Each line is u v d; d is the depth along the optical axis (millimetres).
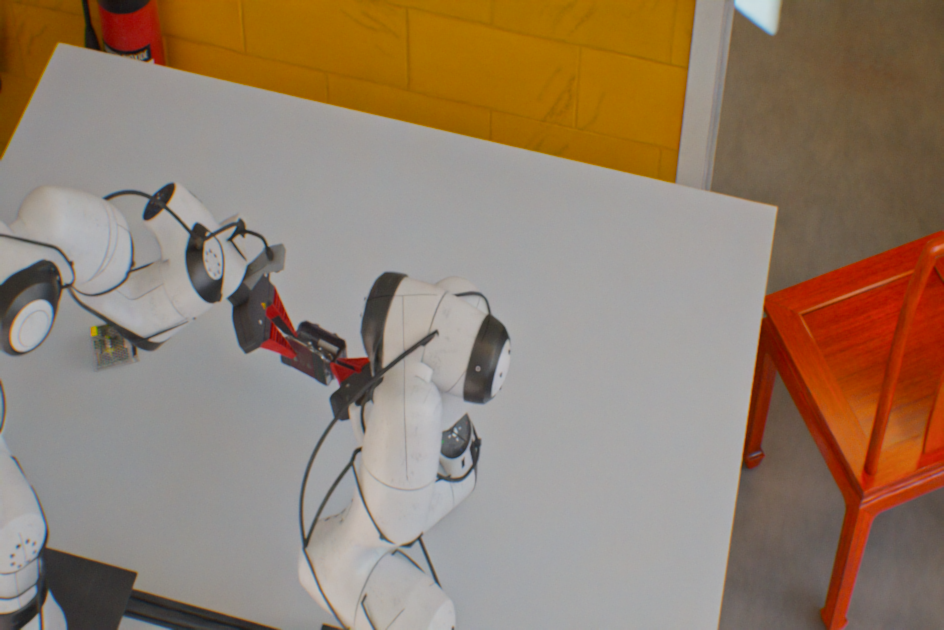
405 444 2368
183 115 3609
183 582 2987
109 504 3073
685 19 3683
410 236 3434
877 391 3739
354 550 2463
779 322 3831
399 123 3606
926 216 4658
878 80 4944
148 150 3551
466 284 2524
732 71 4955
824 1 5126
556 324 3317
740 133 4818
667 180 3972
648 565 3022
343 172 3527
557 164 3549
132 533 3040
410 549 3032
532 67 3869
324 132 3588
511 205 3485
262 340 2883
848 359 3786
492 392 2416
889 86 4932
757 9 5101
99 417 3177
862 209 4668
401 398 2363
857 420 3686
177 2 4020
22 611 2746
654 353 3282
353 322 3311
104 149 3551
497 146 3575
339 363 2973
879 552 4067
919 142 4811
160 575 2994
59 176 3507
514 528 3059
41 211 2431
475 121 4011
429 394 2379
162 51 4038
